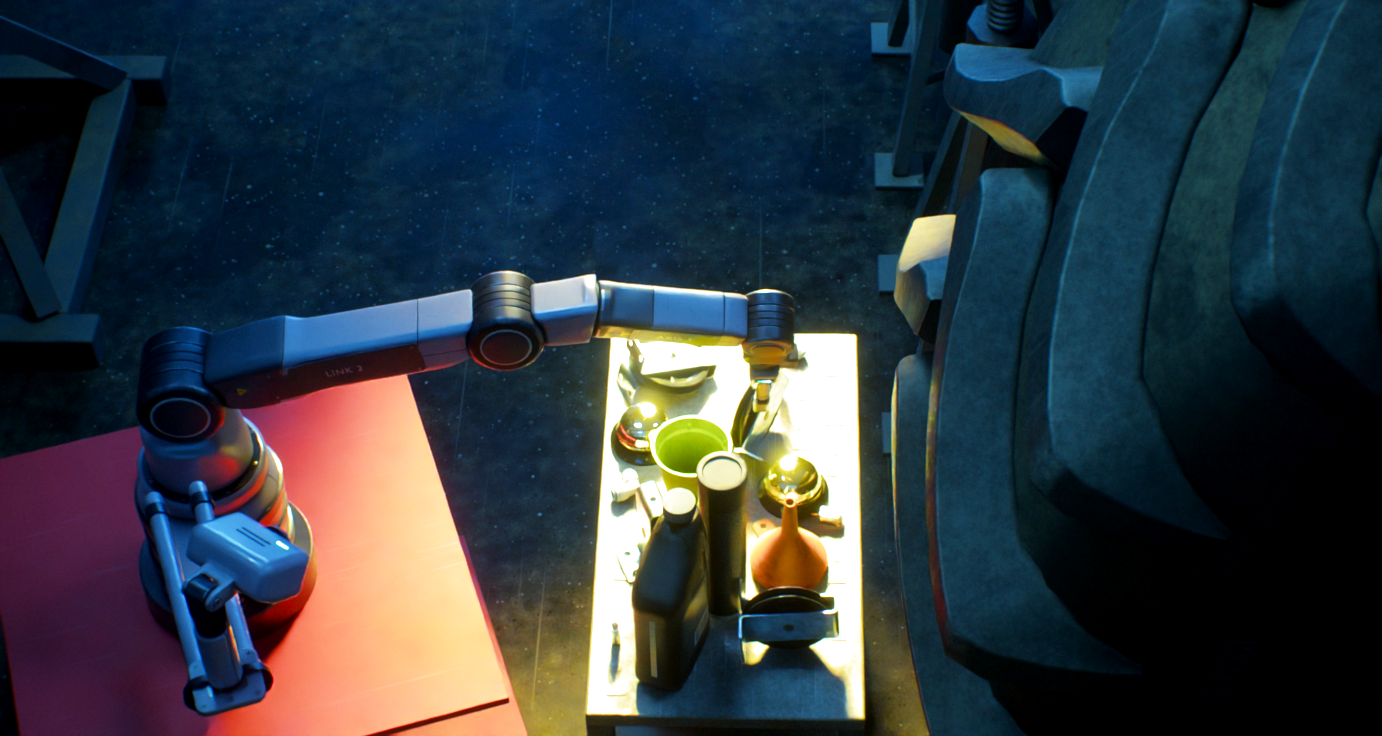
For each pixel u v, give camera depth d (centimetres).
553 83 415.3
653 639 264.2
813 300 380.0
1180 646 220.4
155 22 428.3
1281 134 190.1
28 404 368.9
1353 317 190.3
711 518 264.7
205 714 218.1
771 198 395.4
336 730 273.9
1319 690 229.6
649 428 291.7
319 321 259.9
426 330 256.4
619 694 271.3
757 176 398.9
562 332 257.5
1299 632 218.3
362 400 306.9
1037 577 222.0
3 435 364.9
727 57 418.9
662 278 383.9
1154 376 204.6
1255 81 203.8
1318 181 189.9
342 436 303.0
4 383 371.9
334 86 416.0
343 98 413.9
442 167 401.9
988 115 230.8
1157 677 224.4
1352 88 191.3
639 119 408.8
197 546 212.4
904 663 333.8
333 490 297.2
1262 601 214.3
